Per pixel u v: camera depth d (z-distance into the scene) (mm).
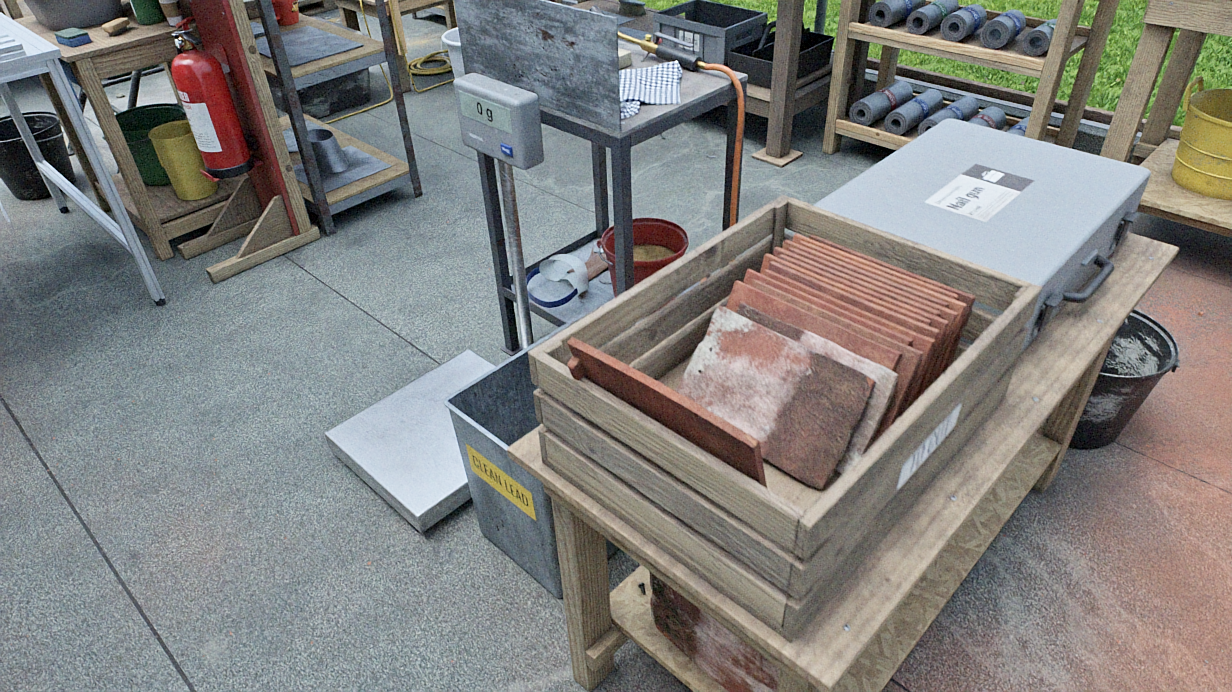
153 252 2930
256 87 2577
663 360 1258
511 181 1842
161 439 2145
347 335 2478
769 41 3508
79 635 1681
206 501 1964
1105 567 1713
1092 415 1892
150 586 1774
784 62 3077
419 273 2746
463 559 1796
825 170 3232
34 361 2442
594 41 1554
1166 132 2796
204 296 2686
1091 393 1850
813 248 1251
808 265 1215
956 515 1054
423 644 1634
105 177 2385
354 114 3896
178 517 1928
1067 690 1506
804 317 1141
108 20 2709
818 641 919
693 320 1276
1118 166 1507
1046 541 1772
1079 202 1406
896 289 1155
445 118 3824
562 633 1640
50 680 1603
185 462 2073
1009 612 1639
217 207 2947
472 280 2697
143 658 1633
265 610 1713
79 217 3171
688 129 3605
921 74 3533
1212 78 10194
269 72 2673
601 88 1600
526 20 1663
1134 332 1988
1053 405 1210
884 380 1058
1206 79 10304
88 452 2117
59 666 1626
